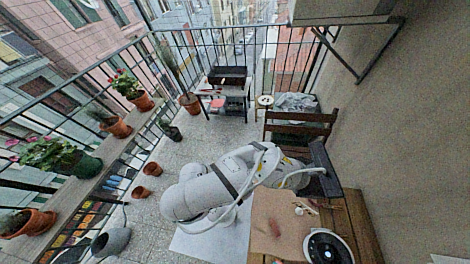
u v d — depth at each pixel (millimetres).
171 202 268
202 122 1973
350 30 836
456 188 321
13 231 658
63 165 827
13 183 714
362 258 483
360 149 648
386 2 402
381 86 565
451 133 340
